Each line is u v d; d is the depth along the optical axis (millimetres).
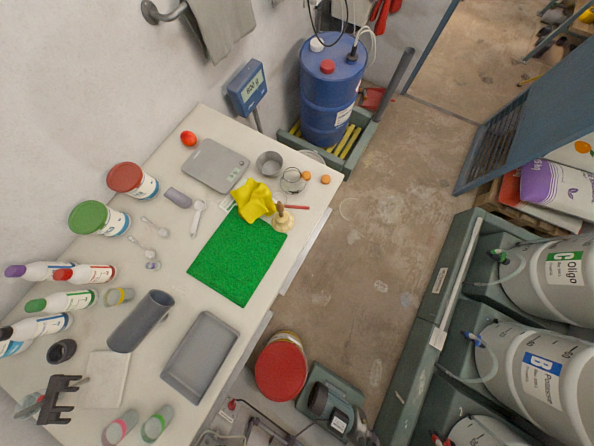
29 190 498
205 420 578
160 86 646
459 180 1578
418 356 1134
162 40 589
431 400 1160
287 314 1353
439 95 1872
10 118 418
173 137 752
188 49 666
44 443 497
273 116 1384
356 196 1591
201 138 749
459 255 1261
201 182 698
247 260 617
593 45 1022
